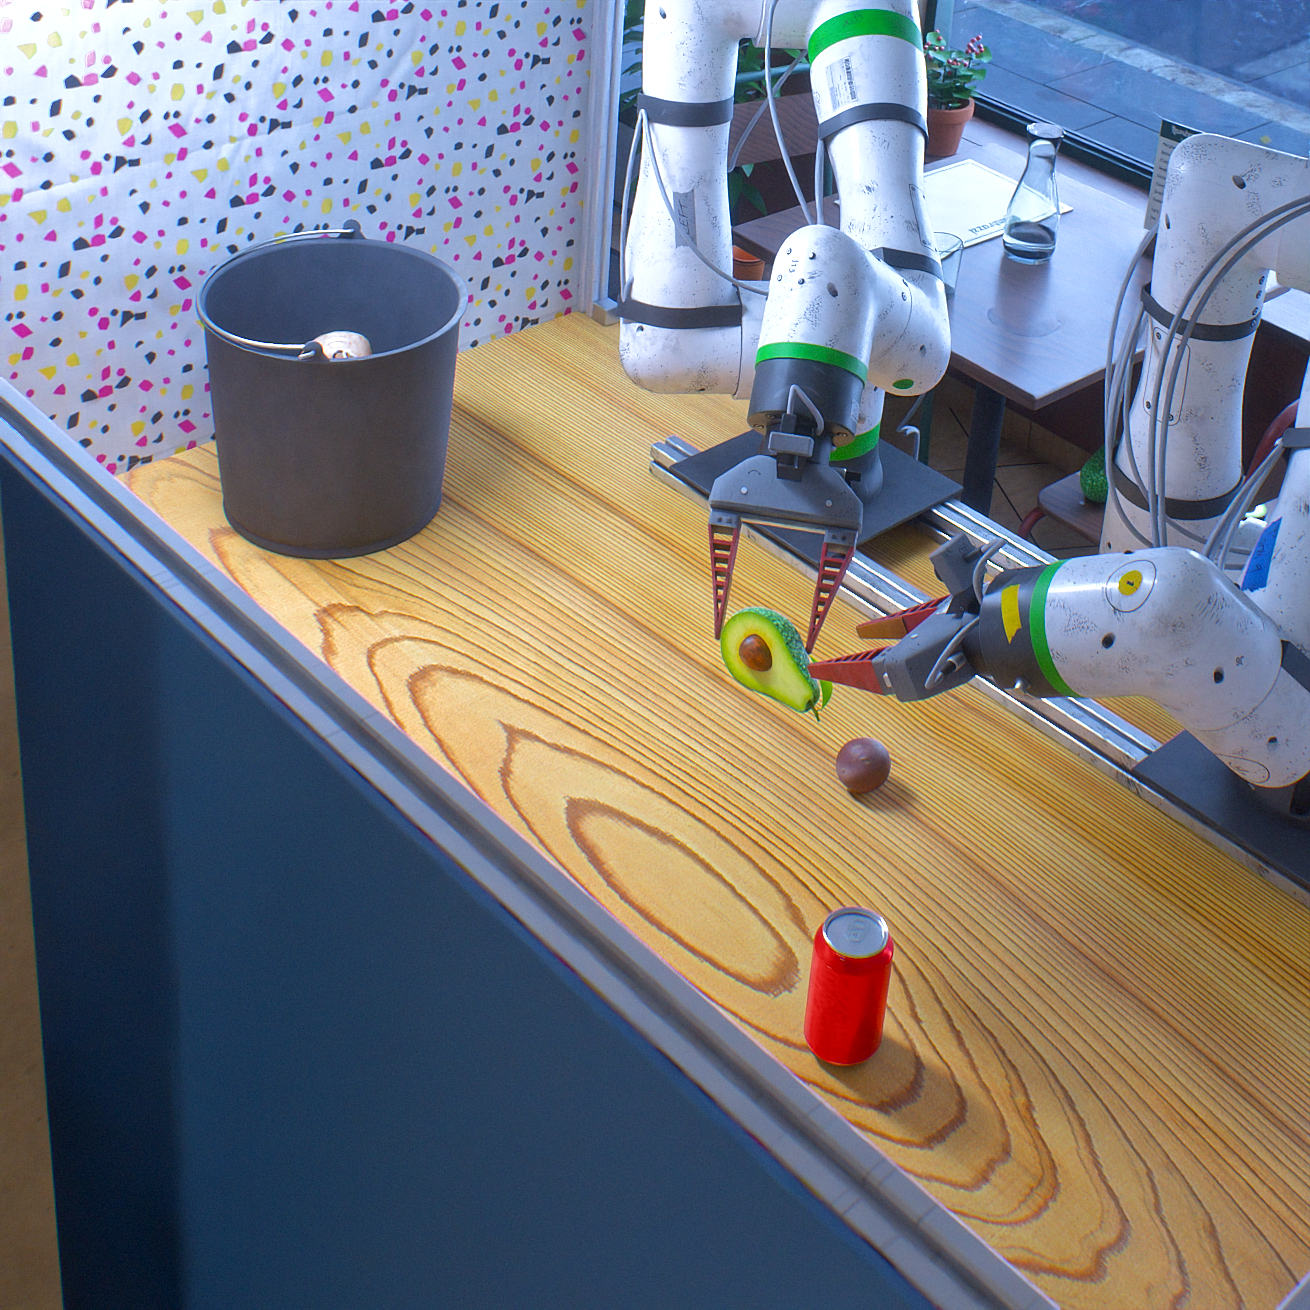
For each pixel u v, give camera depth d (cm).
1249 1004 179.7
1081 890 190.6
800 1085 72.1
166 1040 105.1
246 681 89.1
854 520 180.1
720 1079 72.0
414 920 82.7
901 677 158.1
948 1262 66.9
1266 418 389.6
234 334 234.8
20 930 83.5
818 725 208.7
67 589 100.9
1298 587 155.3
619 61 270.2
